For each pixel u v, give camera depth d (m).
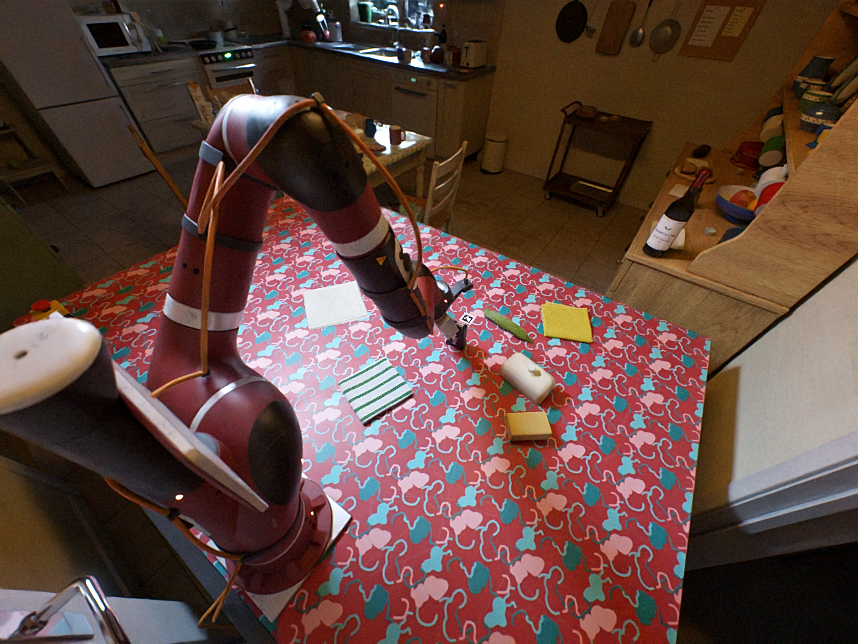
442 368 0.981
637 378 0.980
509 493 0.753
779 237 0.942
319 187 0.370
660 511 0.738
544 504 0.740
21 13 2.363
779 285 1.007
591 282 2.459
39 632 0.387
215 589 0.624
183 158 3.659
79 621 0.446
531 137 3.472
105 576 1.111
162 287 1.177
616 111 2.928
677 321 1.254
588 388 0.951
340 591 0.626
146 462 0.305
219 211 0.460
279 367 0.964
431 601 0.620
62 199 3.011
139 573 1.220
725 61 2.391
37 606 0.421
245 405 0.457
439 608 0.614
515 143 3.605
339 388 0.923
